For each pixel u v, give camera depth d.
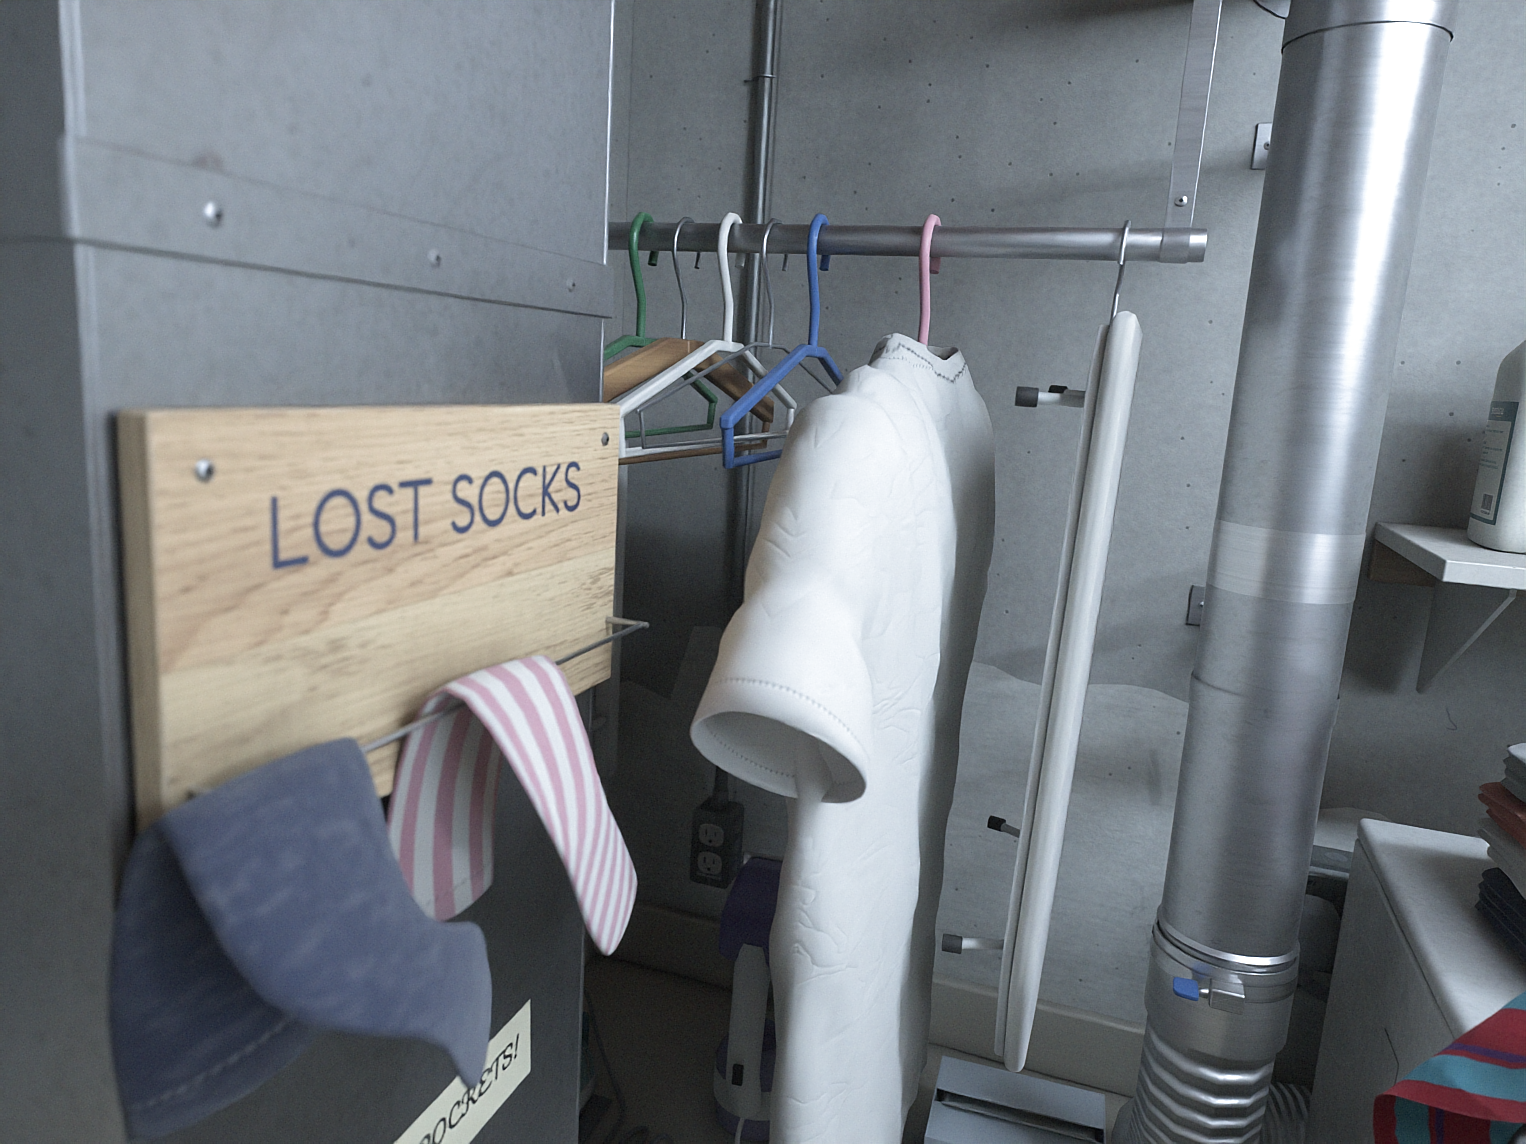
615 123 1.279
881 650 0.636
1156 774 1.214
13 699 0.363
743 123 1.263
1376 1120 0.632
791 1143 0.682
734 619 0.572
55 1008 0.381
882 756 0.676
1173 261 0.752
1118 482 0.867
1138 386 1.157
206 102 0.359
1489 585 0.832
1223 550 0.791
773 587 0.569
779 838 1.392
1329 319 0.723
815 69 1.225
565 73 0.561
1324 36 0.708
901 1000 0.838
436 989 0.388
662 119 1.297
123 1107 0.360
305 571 0.404
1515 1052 0.577
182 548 0.351
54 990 0.379
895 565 0.633
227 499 0.366
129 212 0.334
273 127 0.386
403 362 0.467
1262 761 0.781
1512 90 1.006
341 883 0.362
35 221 0.322
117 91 0.329
